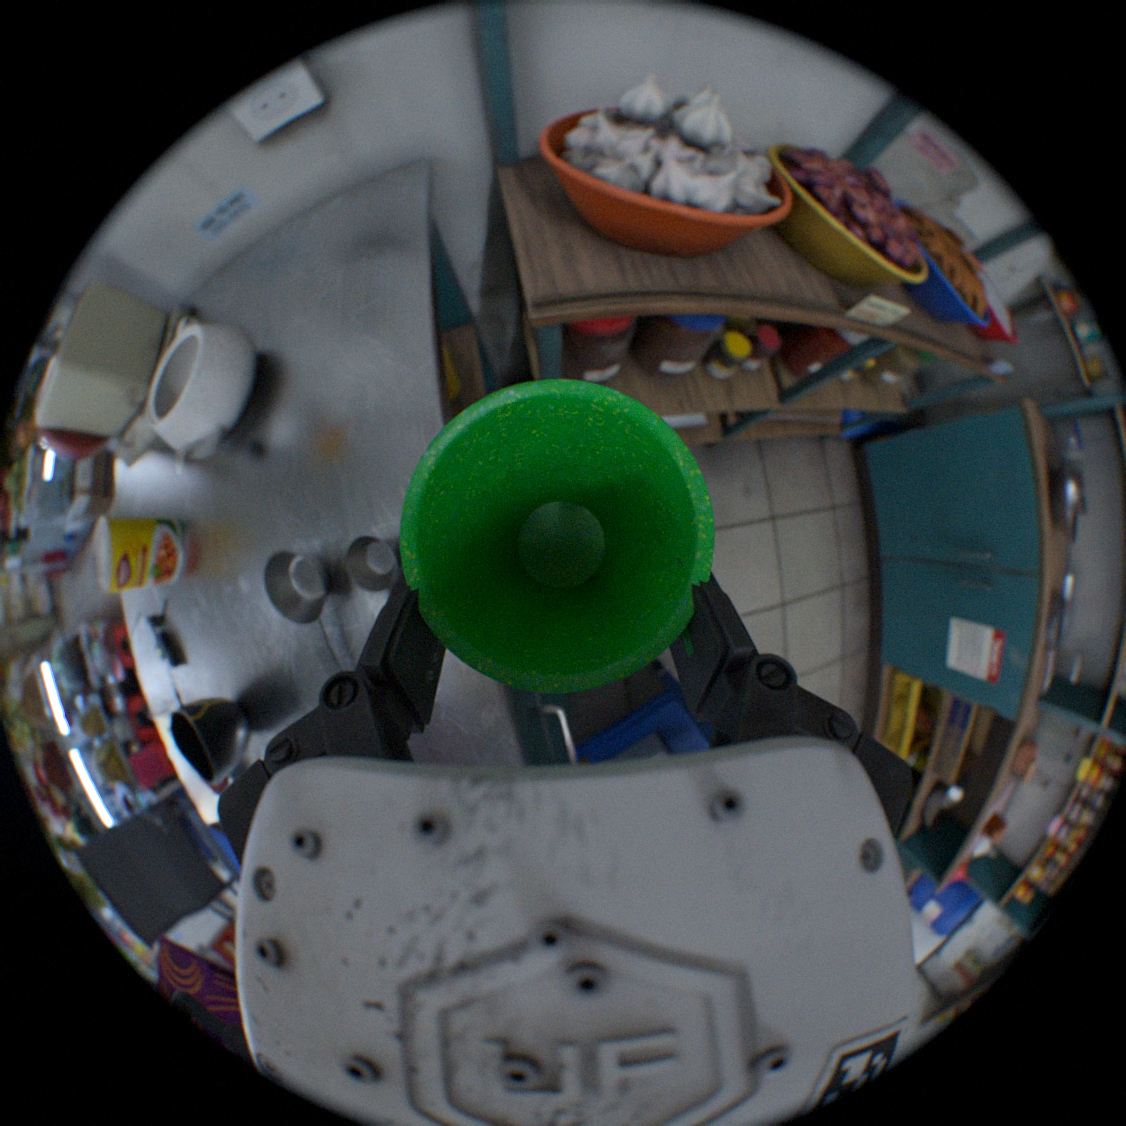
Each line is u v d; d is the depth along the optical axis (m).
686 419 0.840
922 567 0.783
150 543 0.179
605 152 0.144
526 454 0.122
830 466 1.053
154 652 0.234
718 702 0.078
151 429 0.196
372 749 0.055
